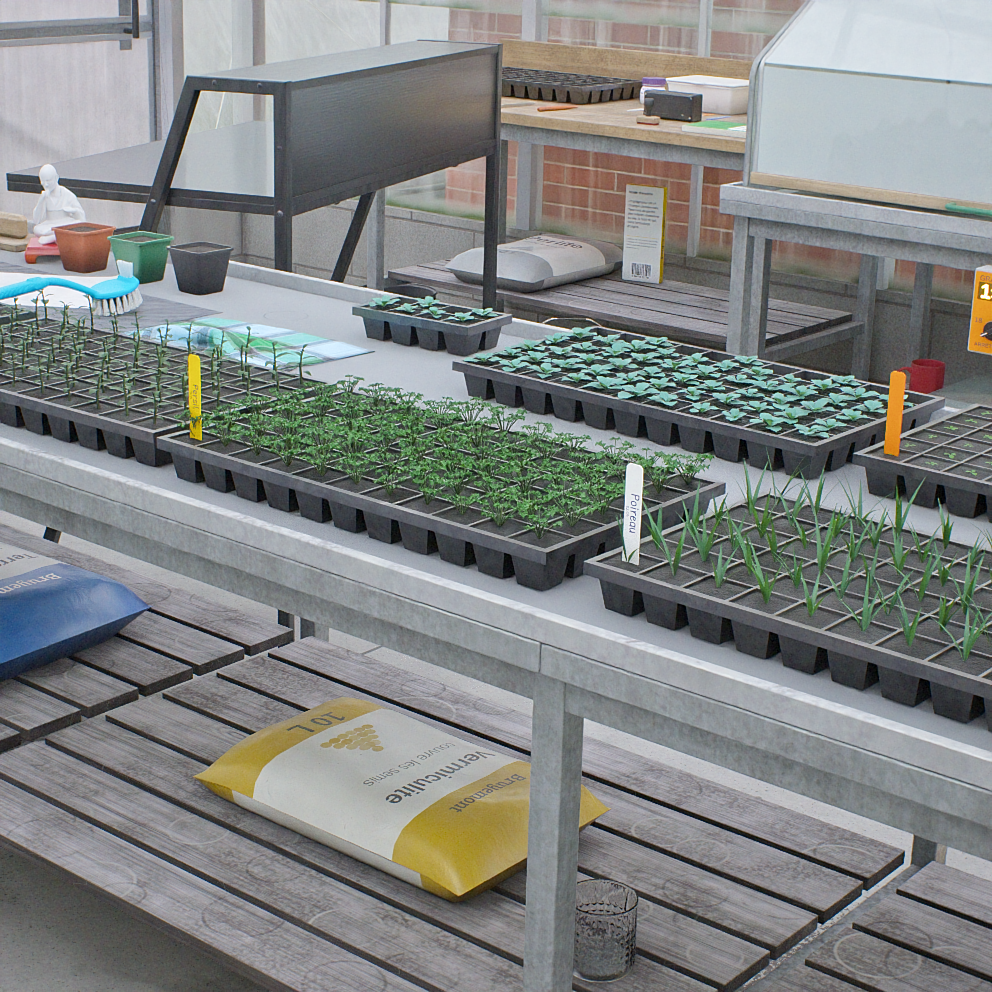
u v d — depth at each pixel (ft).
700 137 14.537
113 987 8.395
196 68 26.622
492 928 7.327
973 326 12.062
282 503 6.408
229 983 8.454
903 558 5.502
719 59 16.568
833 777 5.003
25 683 9.478
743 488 6.827
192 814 8.153
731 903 7.554
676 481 6.367
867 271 15.924
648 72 17.067
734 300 13.492
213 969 8.559
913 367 14.982
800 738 4.907
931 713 4.989
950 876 7.802
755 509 6.102
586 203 22.894
